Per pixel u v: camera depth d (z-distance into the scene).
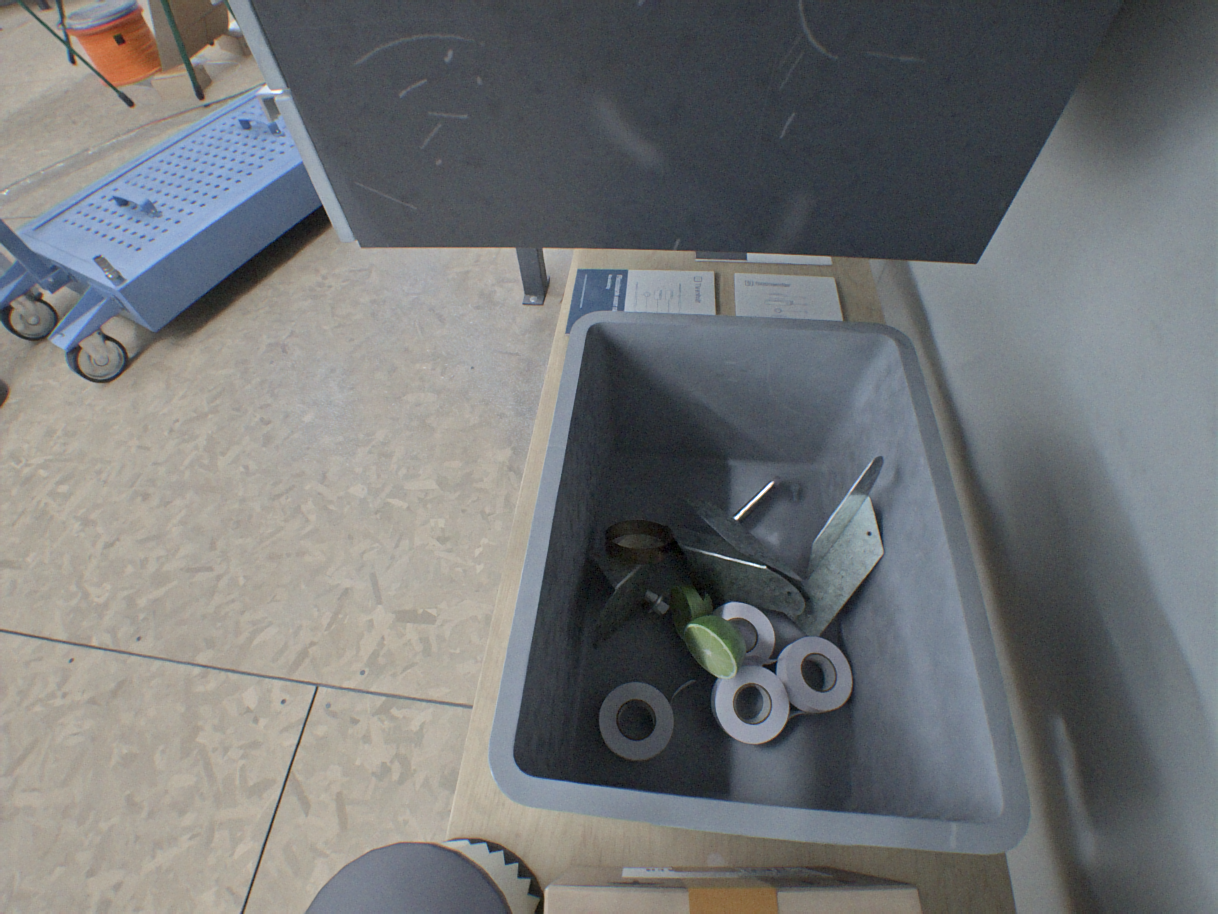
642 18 0.337
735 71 0.356
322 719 0.726
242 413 1.048
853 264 0.828
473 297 1.190
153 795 0.680
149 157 1.328
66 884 0.625
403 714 0.725
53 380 1.147
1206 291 0.358
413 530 0.880
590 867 0.420
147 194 1.222
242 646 0.789
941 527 0.367
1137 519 0.410
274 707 0.738
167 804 0.674
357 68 0.380
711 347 0.505
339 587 0.833
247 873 0.628
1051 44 0.315
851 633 0.502
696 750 0.474
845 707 0.484
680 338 0.501
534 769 0.346
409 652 0.772
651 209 0.450
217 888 0.620
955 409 0.704
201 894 0.617
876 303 0.777
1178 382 0.379
